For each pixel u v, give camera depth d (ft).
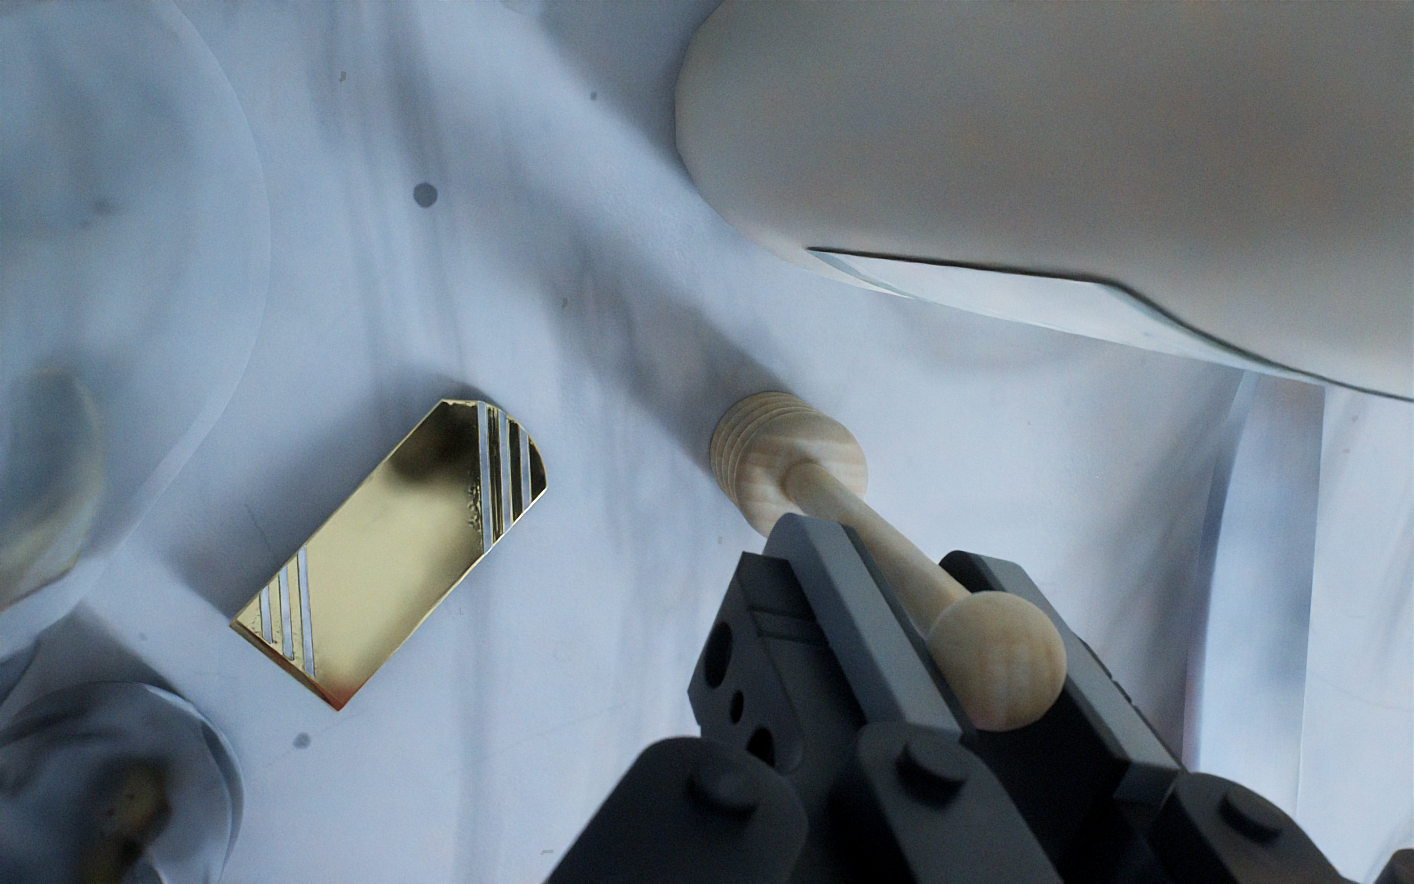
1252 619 0.749
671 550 0.722
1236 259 0.219
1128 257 0.258
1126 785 0.368
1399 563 0.797
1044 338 0.738
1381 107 0.164
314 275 0.669
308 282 0.669
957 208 0.323
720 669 0.421
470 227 0.678
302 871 0.716
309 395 0.678
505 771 0.726
